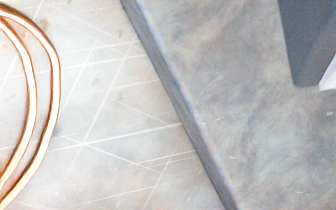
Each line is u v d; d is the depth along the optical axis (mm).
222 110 326
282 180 360
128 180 358
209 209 388
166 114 349
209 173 367
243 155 343
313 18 60
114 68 327
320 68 66
